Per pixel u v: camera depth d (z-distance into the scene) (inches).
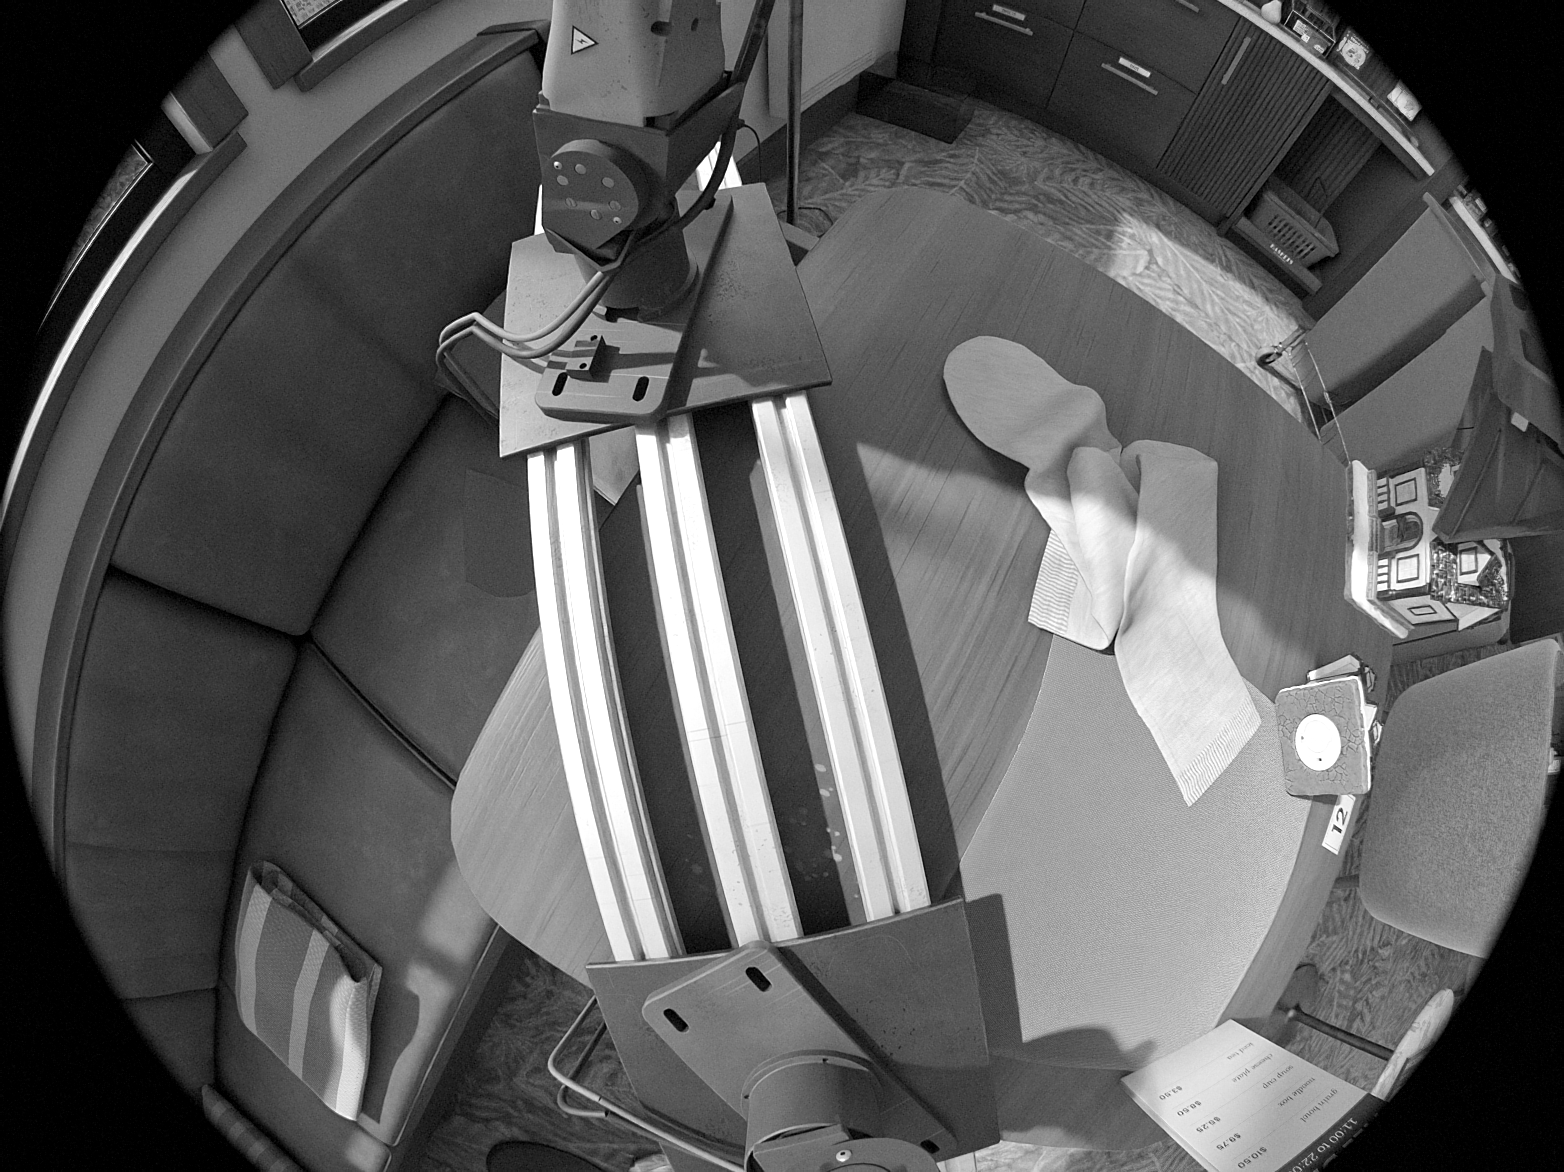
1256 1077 6.03
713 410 12.67
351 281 16.08
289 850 19.82
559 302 11.85
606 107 5.60
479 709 22.20
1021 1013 9.45
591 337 10.72
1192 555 11.76
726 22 29.19
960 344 13.16
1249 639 11.51
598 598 11.16
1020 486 12.32
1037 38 42.99
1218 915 9.79
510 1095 30.60
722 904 10.21
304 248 13.27
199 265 11.03
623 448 20.93
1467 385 18.86
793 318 11.67
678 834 10.55
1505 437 2.78
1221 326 49.51
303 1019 15.84
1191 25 28.19
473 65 14.13
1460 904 12.92
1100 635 11.34
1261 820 10.34
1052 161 55.47
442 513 24.20
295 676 22.26
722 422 12.59
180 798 14.49
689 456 11.11
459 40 14.97
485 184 19.00
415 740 22.24
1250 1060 6.75
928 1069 8.03
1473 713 18.08
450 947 19.45
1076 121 52.61
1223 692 11.07
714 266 12.05
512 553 23.84
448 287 20.91
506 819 10.50
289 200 12.43
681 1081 7.94
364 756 21.49
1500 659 17.19
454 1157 27.27
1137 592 11.12
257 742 19.57
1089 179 54.95
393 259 17.21
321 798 20.65
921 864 9.38
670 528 10.78
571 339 11.11
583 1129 30.11
